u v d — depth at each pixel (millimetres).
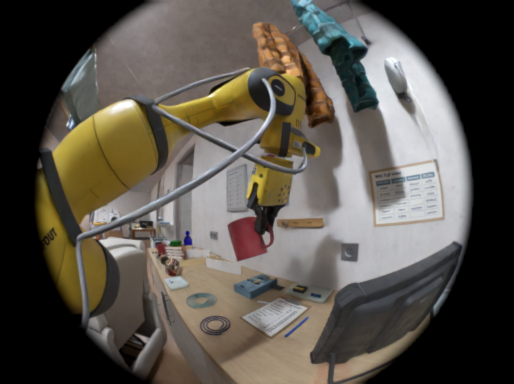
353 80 327
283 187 332
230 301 565
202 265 1061
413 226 368
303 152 273
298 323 386
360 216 547
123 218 84
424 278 129
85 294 53
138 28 440
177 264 844
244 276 868
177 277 750
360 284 164
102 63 558
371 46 421
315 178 726
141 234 6195
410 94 343
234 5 468
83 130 80
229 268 937
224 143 136
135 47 588
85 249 82
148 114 118
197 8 447
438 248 266
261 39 336
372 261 477
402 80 285
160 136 139
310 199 739
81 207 89
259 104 222
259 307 515
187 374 536
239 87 218
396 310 132
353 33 474
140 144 122
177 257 1094
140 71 843
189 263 1043
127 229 5730
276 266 855
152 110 121
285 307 493
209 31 656
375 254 474
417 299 113
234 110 263
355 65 271
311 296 555
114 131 99
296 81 262
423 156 343
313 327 349
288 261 798
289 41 440
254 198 308
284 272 808
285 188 339
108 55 522
